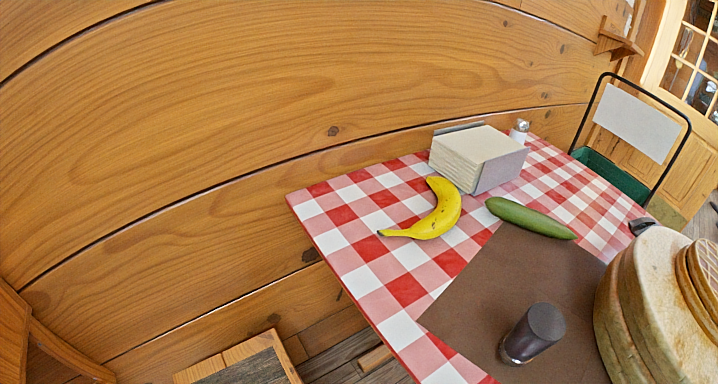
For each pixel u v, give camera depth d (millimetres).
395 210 445
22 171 141
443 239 410
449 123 601
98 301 322
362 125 473
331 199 452
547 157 641
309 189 466
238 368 509
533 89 702
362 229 411
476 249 401
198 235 405
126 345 410
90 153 214
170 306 445
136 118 237
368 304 327
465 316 325
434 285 353
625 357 240
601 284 346
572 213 488
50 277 231
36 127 135
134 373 463
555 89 775
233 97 309
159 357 495
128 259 334
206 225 405
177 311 463
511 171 516
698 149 1267
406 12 358
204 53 246
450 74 502
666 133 684
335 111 422
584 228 461
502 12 448
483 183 477
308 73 351
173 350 514
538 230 421
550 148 685
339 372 948
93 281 300
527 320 232
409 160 553
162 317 444
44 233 202
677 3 833
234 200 413
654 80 1336
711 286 186
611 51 845
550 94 777
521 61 590
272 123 371
